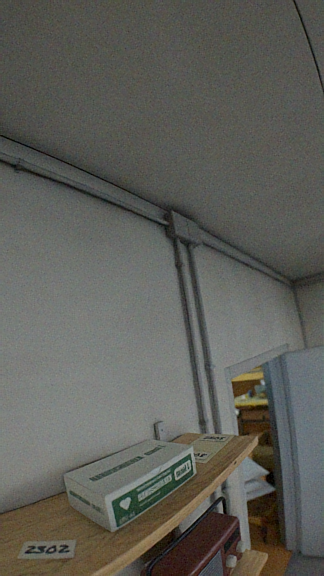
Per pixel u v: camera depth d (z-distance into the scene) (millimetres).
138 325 639
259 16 280
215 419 788
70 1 232
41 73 339
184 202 856
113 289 606
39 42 283
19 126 438
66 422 417
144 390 591
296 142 597
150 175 691
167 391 652
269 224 1106
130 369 577
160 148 591
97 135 516
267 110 491
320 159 669
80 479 303
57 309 475
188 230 895
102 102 433
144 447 425
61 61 327
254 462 2008
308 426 1480
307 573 1047
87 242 580
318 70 377
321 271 2242
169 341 716
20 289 424
